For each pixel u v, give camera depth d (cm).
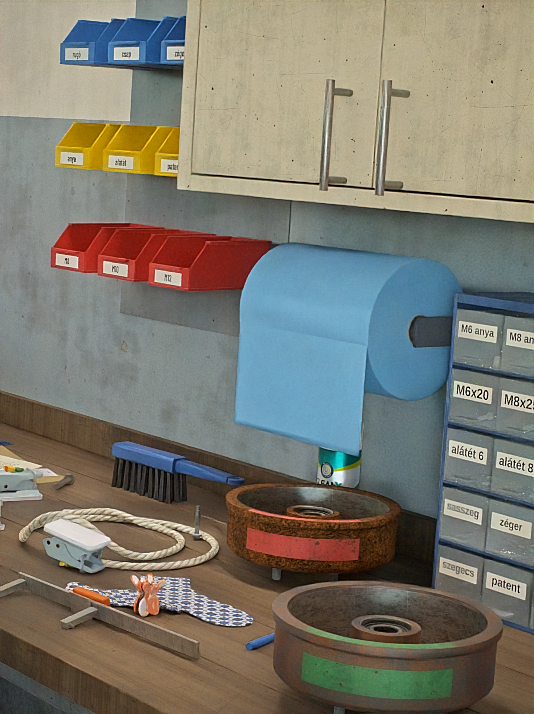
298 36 204.5
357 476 224.8
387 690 149.7
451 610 167.4
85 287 288.2
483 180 181.3
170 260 246.3
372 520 201.1
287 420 213.8
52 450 284.8
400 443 228.1
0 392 308.8
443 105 185.6
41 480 258.9
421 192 200.3
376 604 170.8
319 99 201.9
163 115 267.9
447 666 150.7
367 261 208.3
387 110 187.4
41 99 297.1
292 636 154.7
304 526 198.6
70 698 169.2
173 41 236.2
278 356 214.7
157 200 270.1
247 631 184.5
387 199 193.2
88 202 286.5
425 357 208.7
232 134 215.4
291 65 205.7
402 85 190.6
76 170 289.0
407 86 189.9
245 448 254.9
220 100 217.1
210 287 239.6
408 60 189.7
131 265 247.6
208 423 262.0
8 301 308.7
